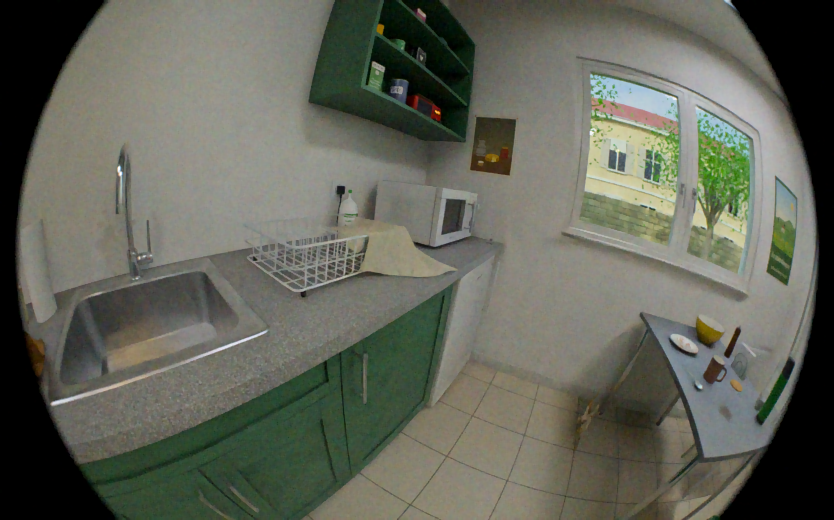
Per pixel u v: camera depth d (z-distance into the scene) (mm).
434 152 1653
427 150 1650
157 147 406
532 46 1134
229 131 606
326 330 429
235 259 670
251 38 510
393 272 741
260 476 329
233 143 634
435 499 714
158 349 389
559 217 1306
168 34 248
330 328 437
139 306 374
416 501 700
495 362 1651
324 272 643
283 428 379
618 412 1115
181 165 499
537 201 1360
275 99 704
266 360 317
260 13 476
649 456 668
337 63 714
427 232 1100
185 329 508
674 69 631
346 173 1117
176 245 545
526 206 1401
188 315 520
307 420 438
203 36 362
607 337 1219
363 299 571
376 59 846
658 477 485
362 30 634
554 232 1336
